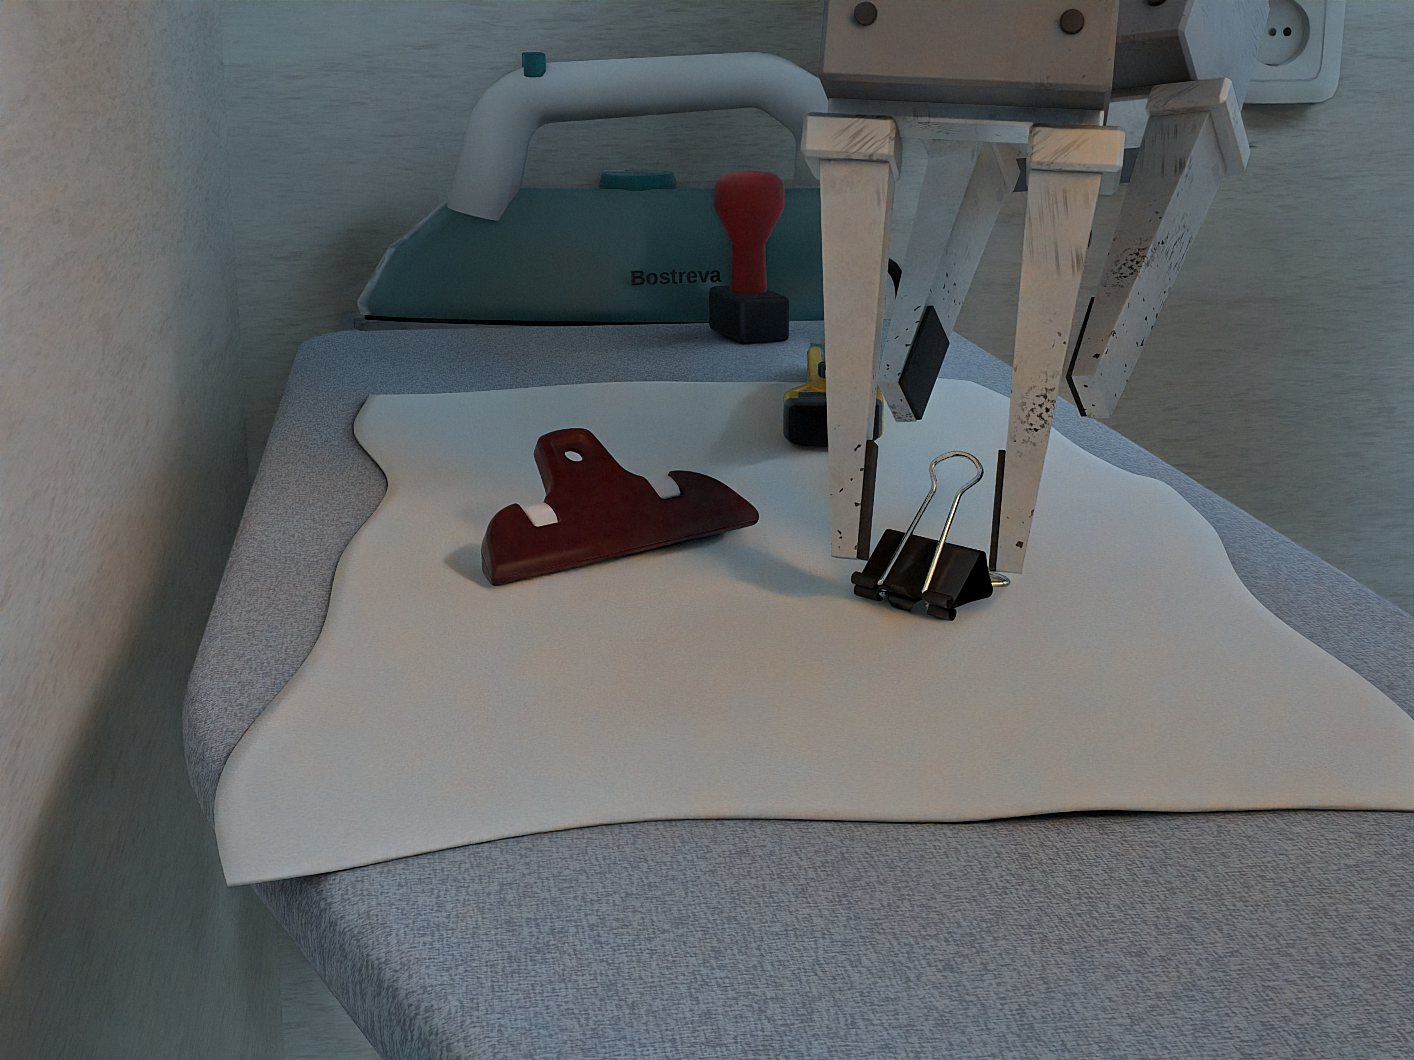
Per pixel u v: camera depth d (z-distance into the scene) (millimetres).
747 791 408
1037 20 503
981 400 801
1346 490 1280
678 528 584
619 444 724
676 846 385
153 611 761
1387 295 1248
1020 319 518
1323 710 454
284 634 513
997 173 639
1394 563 1298
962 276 616
